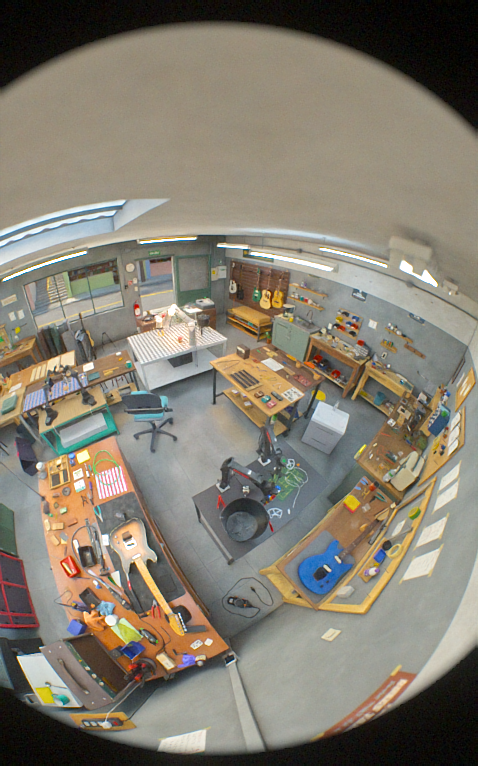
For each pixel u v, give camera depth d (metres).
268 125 0.099
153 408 2.500
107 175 0.210
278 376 2.866
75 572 0.986
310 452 2.847
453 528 0.413
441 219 0.154
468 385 1.170
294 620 0.859
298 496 1.586
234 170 0.249
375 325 3.083
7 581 0.895
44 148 0.074
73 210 0.734
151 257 4.801
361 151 0.098
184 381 4.149
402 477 1.339
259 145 0.148
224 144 0.152
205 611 1.013
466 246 0.180
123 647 0.585
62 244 1.209
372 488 1.455
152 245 4.630
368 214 0.352
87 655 0.416
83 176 0.184
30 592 1.071
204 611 1.013
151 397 2.368
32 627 0.716
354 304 3.298
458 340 1.788
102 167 0.174
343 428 2.483
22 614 0.715
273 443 1.604
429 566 0.378
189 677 0.533
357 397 3.770
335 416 2.706
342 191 0.254
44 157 0.090
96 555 1.181
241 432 3.176
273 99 0.056
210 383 4.102
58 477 1.676
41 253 1.356
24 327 3.846
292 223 0.976
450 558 0.297
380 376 3.034
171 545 1.894
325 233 1.174
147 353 3.416
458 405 1.249
